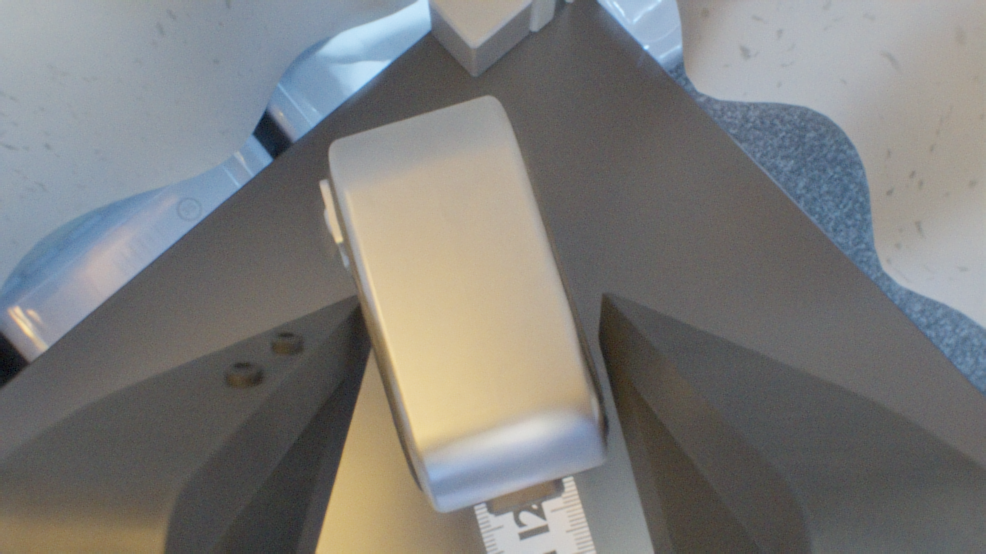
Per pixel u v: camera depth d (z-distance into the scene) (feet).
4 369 3.628
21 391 0.994
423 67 1.058
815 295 1.015
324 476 0.399
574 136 1.045
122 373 0.997
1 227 0.943
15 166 0.863
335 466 0.418
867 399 0.303
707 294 1.015
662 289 1.015
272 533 0.366
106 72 0.759
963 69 0.791
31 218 0.971
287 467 0.390
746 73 0.981
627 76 1.057
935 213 0.880
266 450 0.312
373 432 0.988
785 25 0.874
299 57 3.731
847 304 1.013
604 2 3.348
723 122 3.812
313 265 1.018
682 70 3.850
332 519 0.972
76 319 3.119
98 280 3.199
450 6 0.976
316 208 1.029
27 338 2.679
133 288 1.013
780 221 1.029
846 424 0.282
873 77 0.929
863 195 3.762
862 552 0.233
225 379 0.320
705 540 0.365
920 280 0.981
